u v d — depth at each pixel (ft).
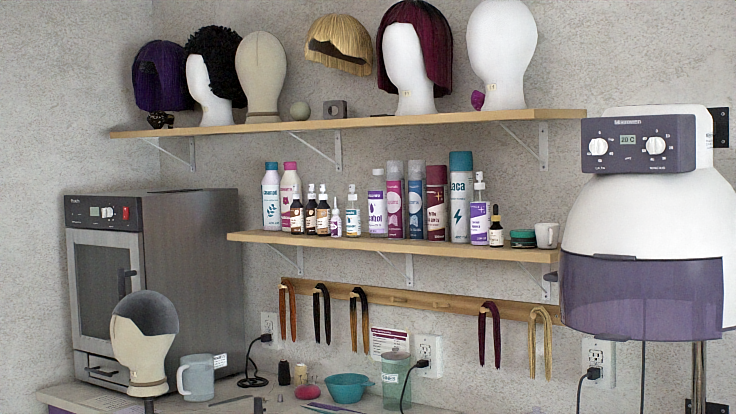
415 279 8.250
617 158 5.377
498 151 7.558
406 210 8.255
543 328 7.409
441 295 7.997
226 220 9.307
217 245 9.220
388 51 7.294
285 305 9.203
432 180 7.502
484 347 7.599
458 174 7.341
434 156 7.998
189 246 8.937
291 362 9.423
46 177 9.493
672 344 6.690
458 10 7.705
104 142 10.041
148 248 8.552
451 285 7.989
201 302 9.071
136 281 8.530
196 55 8.930
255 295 9.708
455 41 7.752
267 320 9.467
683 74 6.473
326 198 8.316
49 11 9.469
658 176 5.288
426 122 6.967
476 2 7.580
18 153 9.236
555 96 7.167
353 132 8.601
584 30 6.955
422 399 8.309
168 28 10.329
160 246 8.661
